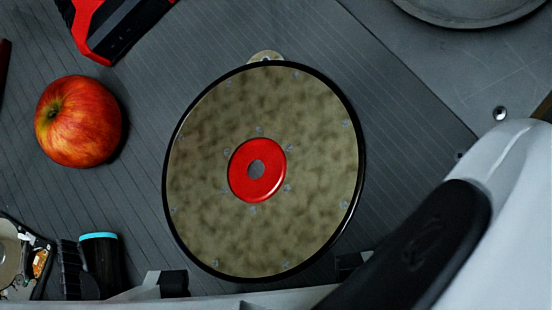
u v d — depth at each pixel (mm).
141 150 490
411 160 373
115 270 439
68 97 467
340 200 384
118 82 526
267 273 393
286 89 432
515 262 58
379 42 412
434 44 389
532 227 58
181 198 448
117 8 499
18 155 565
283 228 398
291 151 414
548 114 419
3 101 601
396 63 400
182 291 220
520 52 354
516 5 351
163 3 509
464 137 358
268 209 409
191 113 468
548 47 343
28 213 534
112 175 497
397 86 394
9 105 595
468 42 376
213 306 176
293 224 395
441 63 382
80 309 182
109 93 490
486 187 68
